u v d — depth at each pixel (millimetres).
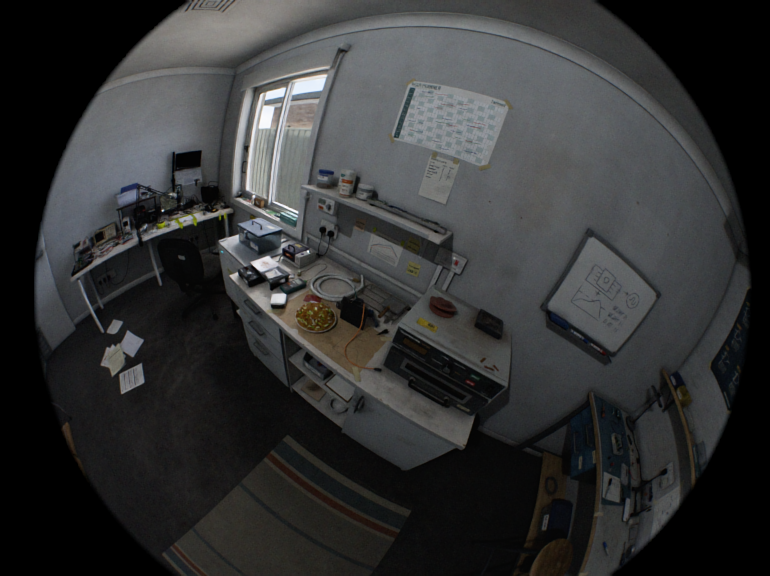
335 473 977
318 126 1029
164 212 1289
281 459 937
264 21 368
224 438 879
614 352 731
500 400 1242
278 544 477
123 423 446
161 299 1406
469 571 462
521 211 792
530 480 1073
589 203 613
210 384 1110
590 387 877
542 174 677
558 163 618
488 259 955
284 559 402
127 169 700
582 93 384
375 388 757
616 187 506
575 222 682
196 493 492
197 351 1246
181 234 1751
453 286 1100
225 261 1244
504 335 823
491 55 488
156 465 444
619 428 623
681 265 372
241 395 1163
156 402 763
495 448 1324
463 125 738
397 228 1116
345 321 995
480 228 915
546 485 864
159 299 1392
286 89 1093
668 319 487
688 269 339
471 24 399
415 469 1116
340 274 1269
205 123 1259
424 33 529
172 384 939
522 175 723
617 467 411
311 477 910
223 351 1360
